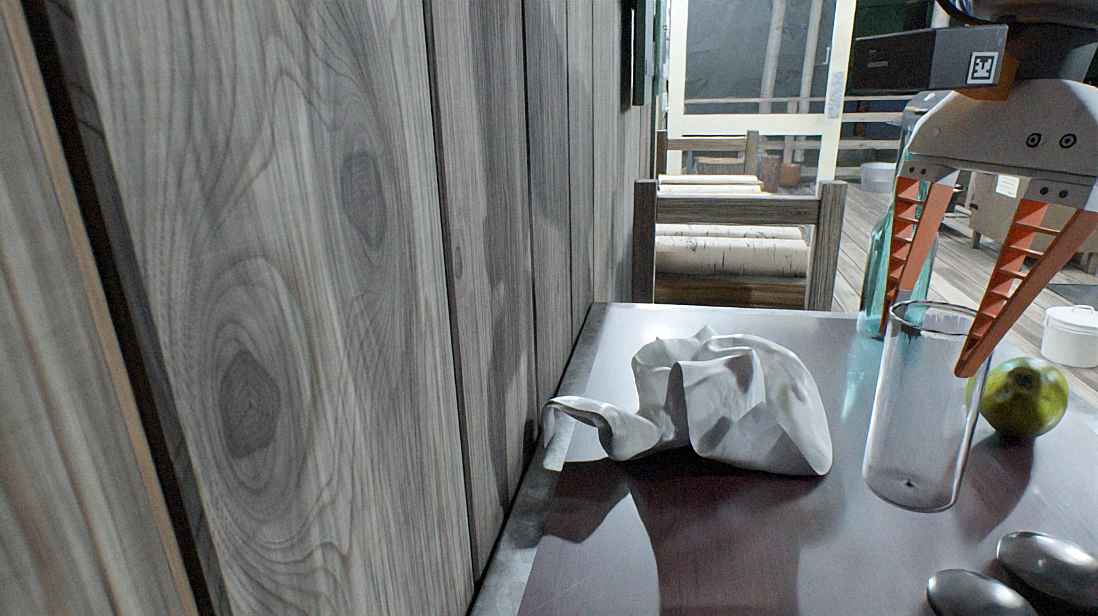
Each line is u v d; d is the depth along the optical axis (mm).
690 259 1335
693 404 468
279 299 179
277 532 182
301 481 193
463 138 332
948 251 4134
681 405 476
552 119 568
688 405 467
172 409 142
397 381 262
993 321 360
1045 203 352
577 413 498
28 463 111
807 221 1138
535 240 519
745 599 365
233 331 160
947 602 342
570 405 504
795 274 1299
